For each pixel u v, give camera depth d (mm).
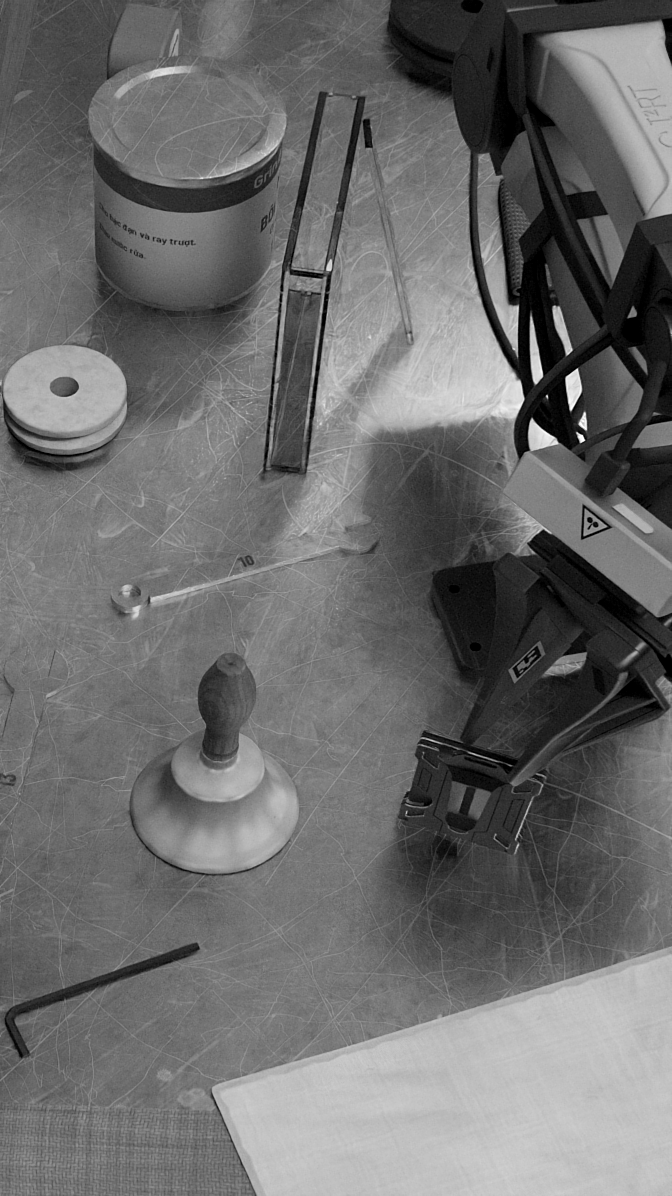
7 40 1354
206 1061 1043
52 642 1180
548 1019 1049
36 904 1093
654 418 996
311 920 1084
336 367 1283
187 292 1292
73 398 1241
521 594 950
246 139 1221
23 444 1255
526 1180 1001
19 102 1414
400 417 1261
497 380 1276
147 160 1208
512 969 1066
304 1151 1012
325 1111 1024
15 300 1317
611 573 886
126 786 1130
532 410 1048
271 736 1144
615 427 1003
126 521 1224
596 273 1023
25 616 1190
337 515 1223
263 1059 1043
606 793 1121
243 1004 1060
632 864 1097
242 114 1232
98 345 1296
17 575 1205
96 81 1424
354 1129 1018
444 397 1269
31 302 1316
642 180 983
